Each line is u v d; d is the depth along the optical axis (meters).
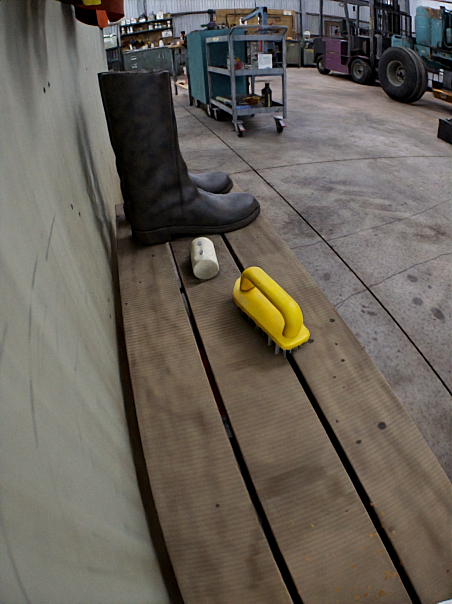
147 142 0.588
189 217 0.722
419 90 3.970
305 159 2.223
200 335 0.540
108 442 0.328
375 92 5.012
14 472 0.129
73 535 0.159
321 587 0.259
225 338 0.532
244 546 0.305
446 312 1.112
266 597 0.256
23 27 0.214
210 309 0.581
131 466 0.390
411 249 1.405
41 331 0.233
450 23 3.238
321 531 0.311
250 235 0.743
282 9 7.540
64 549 0.139
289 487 0.356
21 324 0.198
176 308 0.586
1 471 0.118
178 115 3.512
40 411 0.190
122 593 0.175
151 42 7.196
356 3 5.562
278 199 1.771
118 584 0.179
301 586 0.263
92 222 0.588
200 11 7.025
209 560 0.293
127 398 0.522
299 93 4.445
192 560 0.293
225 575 0.279
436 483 0.330
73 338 0.317
